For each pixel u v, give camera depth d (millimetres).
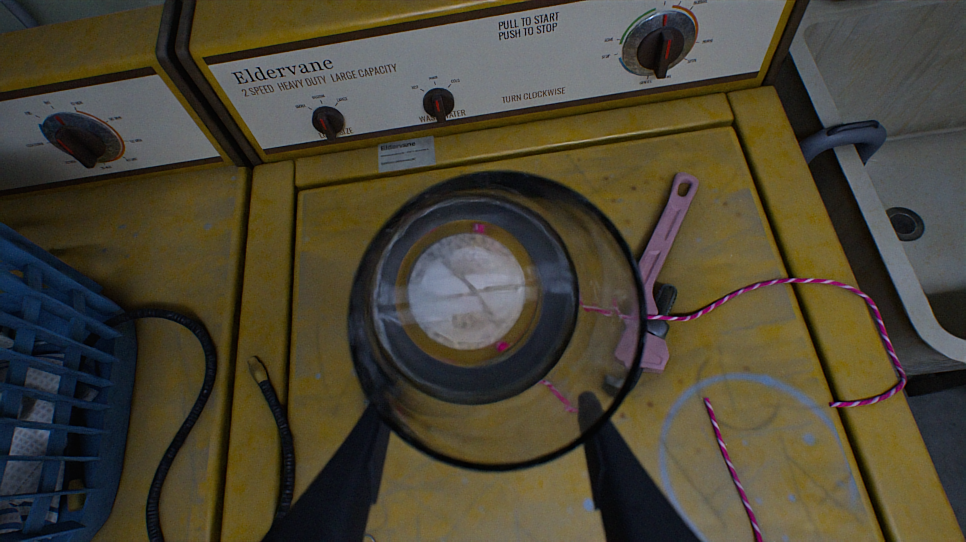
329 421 546
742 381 511
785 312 531
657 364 502
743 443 490
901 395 491
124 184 709
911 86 889
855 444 484
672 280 559
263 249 641
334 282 609
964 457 1248
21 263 471
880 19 754
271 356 585
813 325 528
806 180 587
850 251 690
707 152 614
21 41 595
